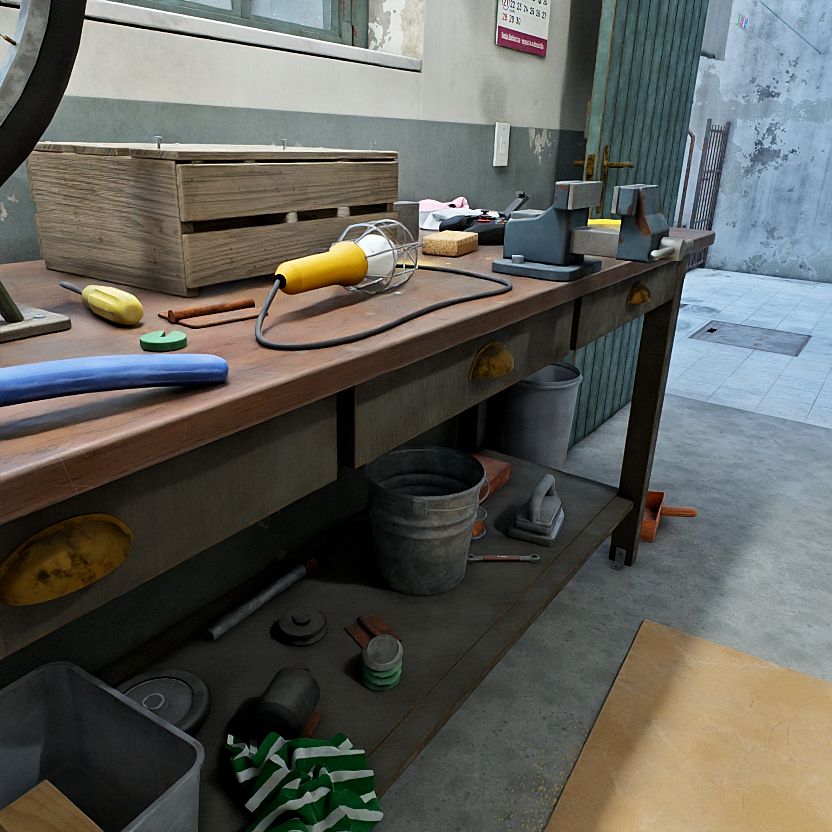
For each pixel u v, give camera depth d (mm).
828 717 1417
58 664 972
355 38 1657
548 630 1650
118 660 1226
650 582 1845
